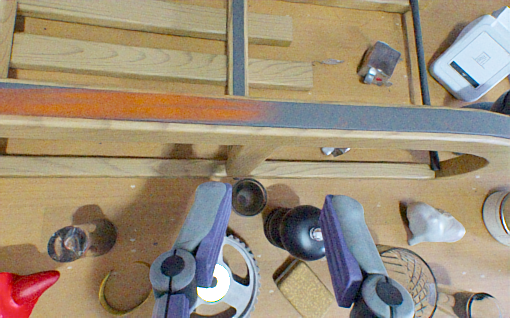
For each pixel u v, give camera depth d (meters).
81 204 0.340
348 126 0.170
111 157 0.356
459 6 0.512
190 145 0.377
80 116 0.143
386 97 0.449
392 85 0.456
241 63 0.362
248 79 0.388
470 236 0.426
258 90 0.412
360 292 0.072
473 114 0.190
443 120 0.183
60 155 0.346
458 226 0.365
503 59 0.438
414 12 0.450
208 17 0.395
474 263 0.419
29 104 0.140
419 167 0.408
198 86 0.396
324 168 0.382
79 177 0.336
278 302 0.358
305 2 0.451
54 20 0.378
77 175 0.326
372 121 0.174
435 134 0.183
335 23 0.459
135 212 0.349
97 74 0.364
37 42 0.346
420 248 0.408
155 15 0.381
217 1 0.428
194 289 0.075
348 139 0.177
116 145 0.360
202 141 0.176
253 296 0.325
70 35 0.378
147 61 0.366
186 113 0.153
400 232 0.408
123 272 0.334
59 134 0.157
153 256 0.343
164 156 0.368
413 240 0.396
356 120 0.172
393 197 0.417
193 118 0.153
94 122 0.147
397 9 0.474
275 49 0.430
